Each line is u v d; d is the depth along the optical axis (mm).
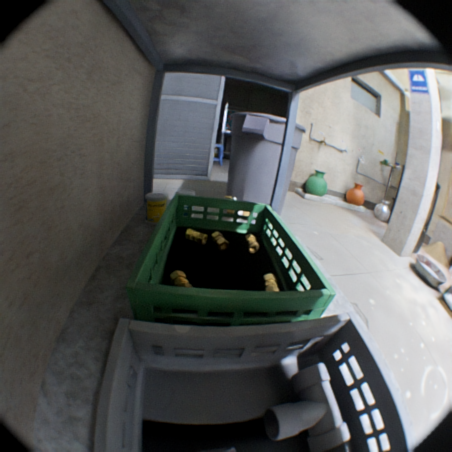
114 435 56
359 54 198
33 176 167
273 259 465
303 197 2164
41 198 197
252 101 5201
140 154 703
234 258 451
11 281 126
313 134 2046
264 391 176
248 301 212
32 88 90
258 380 191
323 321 178
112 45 216
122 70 325
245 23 232
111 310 269
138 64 398
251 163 1100
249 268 423
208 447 99
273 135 975
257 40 311
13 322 111
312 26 175
